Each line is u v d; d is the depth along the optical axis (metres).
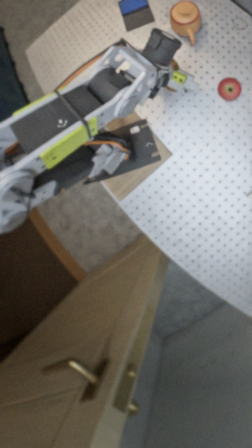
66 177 0.241
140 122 0.530
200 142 0.531
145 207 0.471
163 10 0.675
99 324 0.260
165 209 0.470
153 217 0.462
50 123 0.194
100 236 0.997
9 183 0.127
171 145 0.529
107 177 0.480
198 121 0.550
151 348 0.573
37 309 0.693
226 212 0.464
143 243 0.807
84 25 0.667
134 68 0.334
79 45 0.639
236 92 0.513
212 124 0.546
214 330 0.625
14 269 0.814
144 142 0.512
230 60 0.608
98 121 0.242
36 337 0.253
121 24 0.661
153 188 0.490
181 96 0.574
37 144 0.170
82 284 0.700
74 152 0.296
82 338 0.211
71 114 0.215
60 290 0.804
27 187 0.152
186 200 0.478
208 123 0.547
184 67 0.603
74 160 0.282
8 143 0.176
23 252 0.889
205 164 0.510
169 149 0.525
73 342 0.200
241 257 0.416
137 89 0.288
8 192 0.126
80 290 0.625
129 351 0.145
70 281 0.847
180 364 0.439
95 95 0.267
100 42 0.640
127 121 0.541
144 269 0.483
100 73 0.271
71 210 1.049
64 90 0.233
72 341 0.205
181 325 0.751
